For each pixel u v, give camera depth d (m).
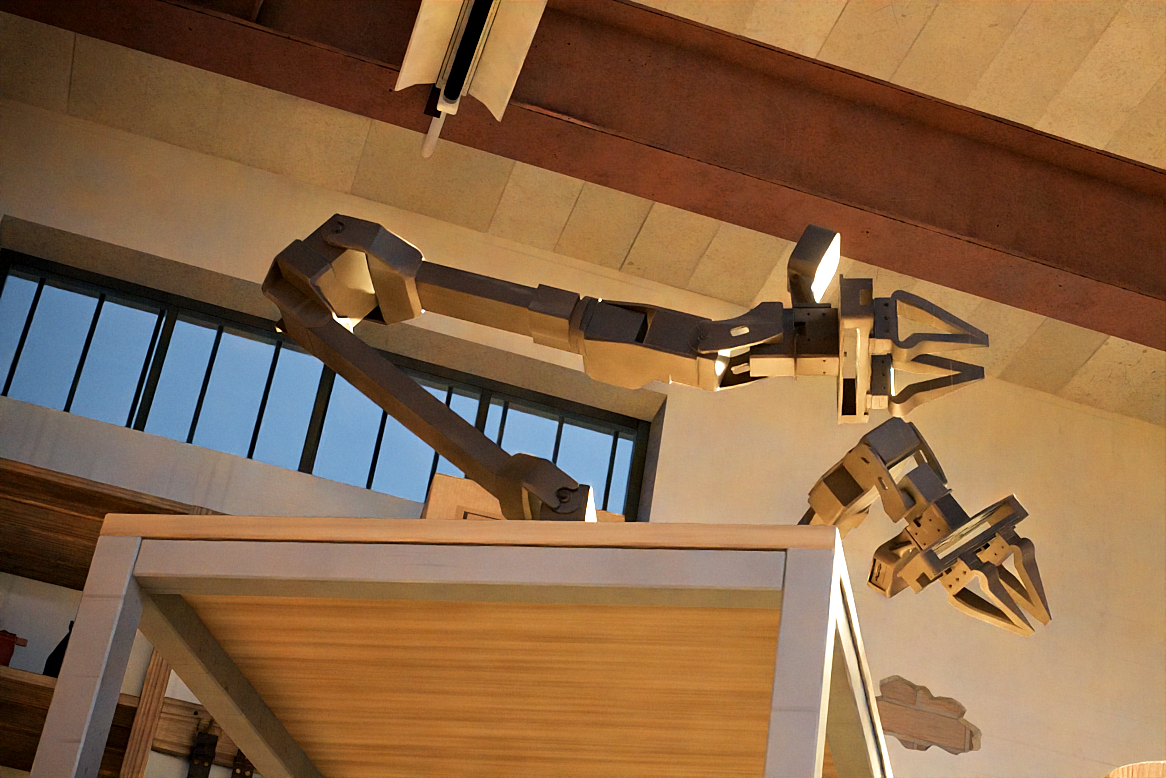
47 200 4.246
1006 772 4.373
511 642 1.405
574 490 1.522
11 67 4.237
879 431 1.924
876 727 1.466
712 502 4.440
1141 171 4.158
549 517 1.516
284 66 3.671
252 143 4.377
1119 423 4.908
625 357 1.639
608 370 1.662
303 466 4.300
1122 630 4.638
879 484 1.926
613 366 1.655
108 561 1.319
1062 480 4.775
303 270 1.627
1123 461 4.860
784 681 1.209
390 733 1.558
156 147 4.389
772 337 1.615
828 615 1.229
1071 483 4.780
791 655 1.217
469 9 3.403
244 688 1.489
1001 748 4.396
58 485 3.542
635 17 3.926
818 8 3.874
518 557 1.280
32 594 3.859
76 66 4.217
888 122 4.072
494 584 1.274
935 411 4.746
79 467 4.004
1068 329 4.656
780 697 1.204
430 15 3.391
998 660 4.494
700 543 1.265
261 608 1.399
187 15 3.581
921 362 1.665
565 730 1.521
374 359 1.618
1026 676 4.499
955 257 3.950
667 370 1.636
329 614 1.396
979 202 4.054
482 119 3.743
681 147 3.873
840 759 1.446
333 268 1.642
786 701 1.202
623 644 1.390
